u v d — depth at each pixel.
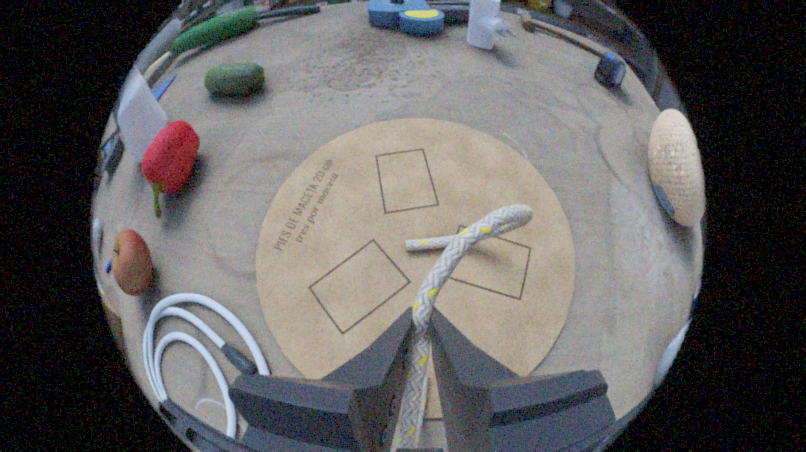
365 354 0.080
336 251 0.209
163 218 0.238
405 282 0.196
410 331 0.103
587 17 1.312
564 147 0.258
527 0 1.196
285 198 0.233
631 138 0.271
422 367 0.107
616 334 0.167
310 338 0.179
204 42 0.465
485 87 0.303
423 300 0.107
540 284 0.190
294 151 0.265
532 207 0.220
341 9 0.463
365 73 0.323
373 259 0.205
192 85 0.377
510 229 0.174
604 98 0.309
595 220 0.217
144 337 0.165
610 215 0.219
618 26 1.165
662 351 0.141
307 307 0.189
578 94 0.307
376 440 0.059
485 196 0.226
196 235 0.226
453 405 0.070
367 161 0.247
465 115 0.279
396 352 0.081
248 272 0.208
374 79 0.315
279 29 0.440
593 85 0.324
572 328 0.176
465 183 0.232
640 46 1.059
